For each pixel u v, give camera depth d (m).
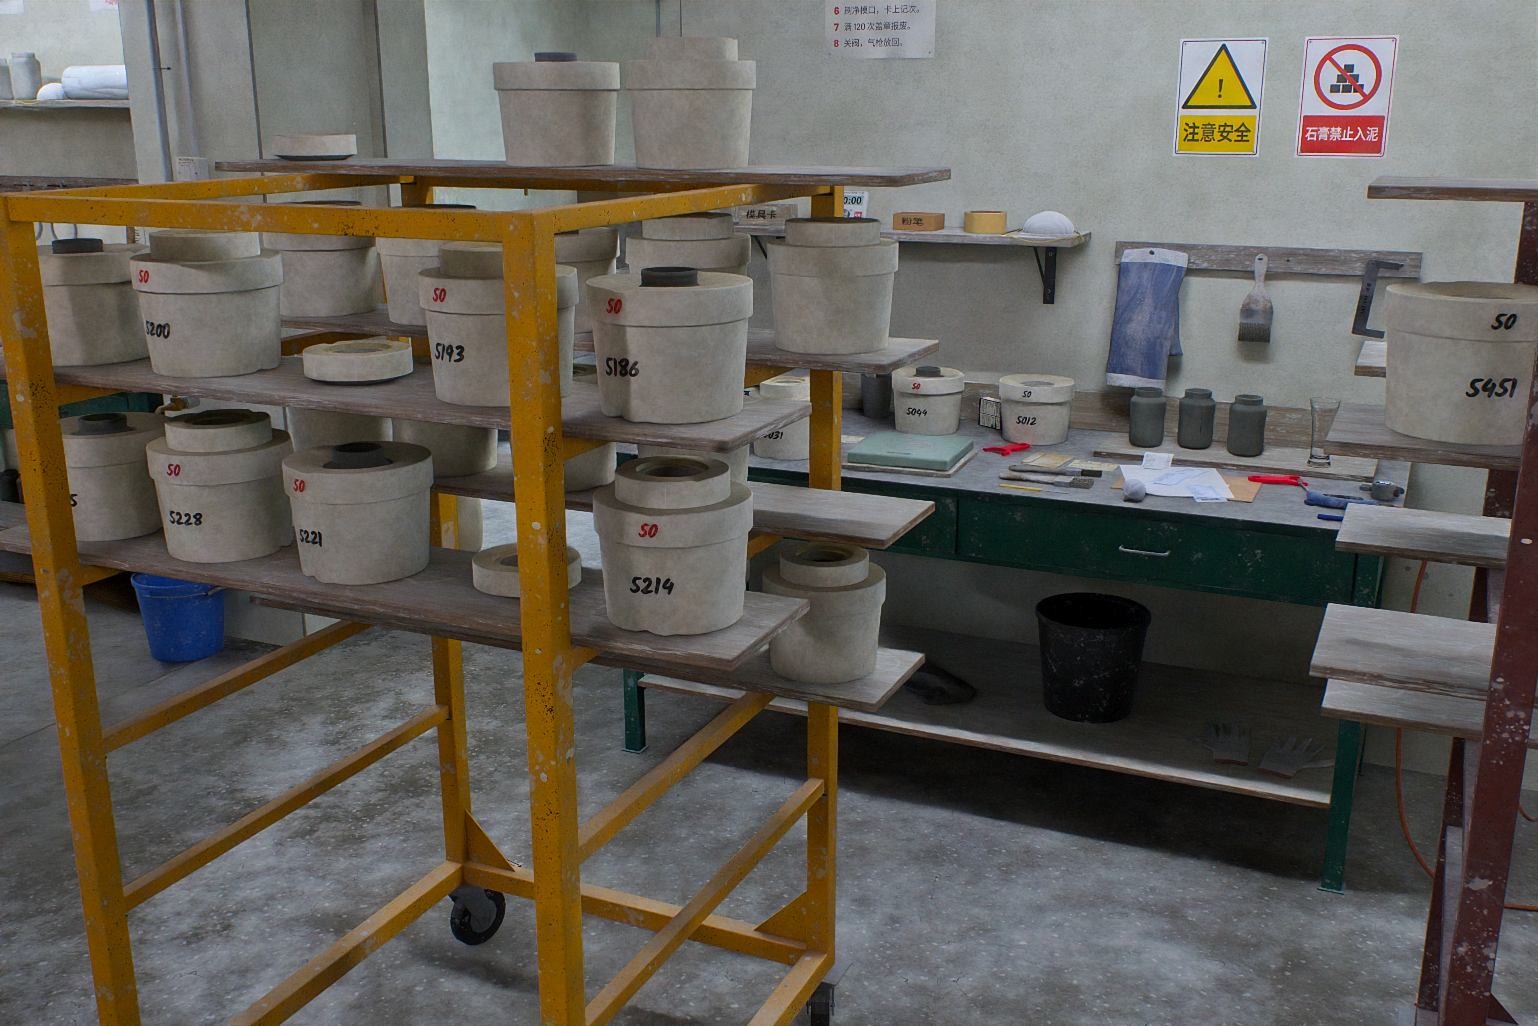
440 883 2.812
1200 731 3.470
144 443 2.042
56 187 5.091
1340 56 3.393
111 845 2.075
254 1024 2.384
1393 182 1.737
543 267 1.530
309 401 1.770
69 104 4.775
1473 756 1.985
